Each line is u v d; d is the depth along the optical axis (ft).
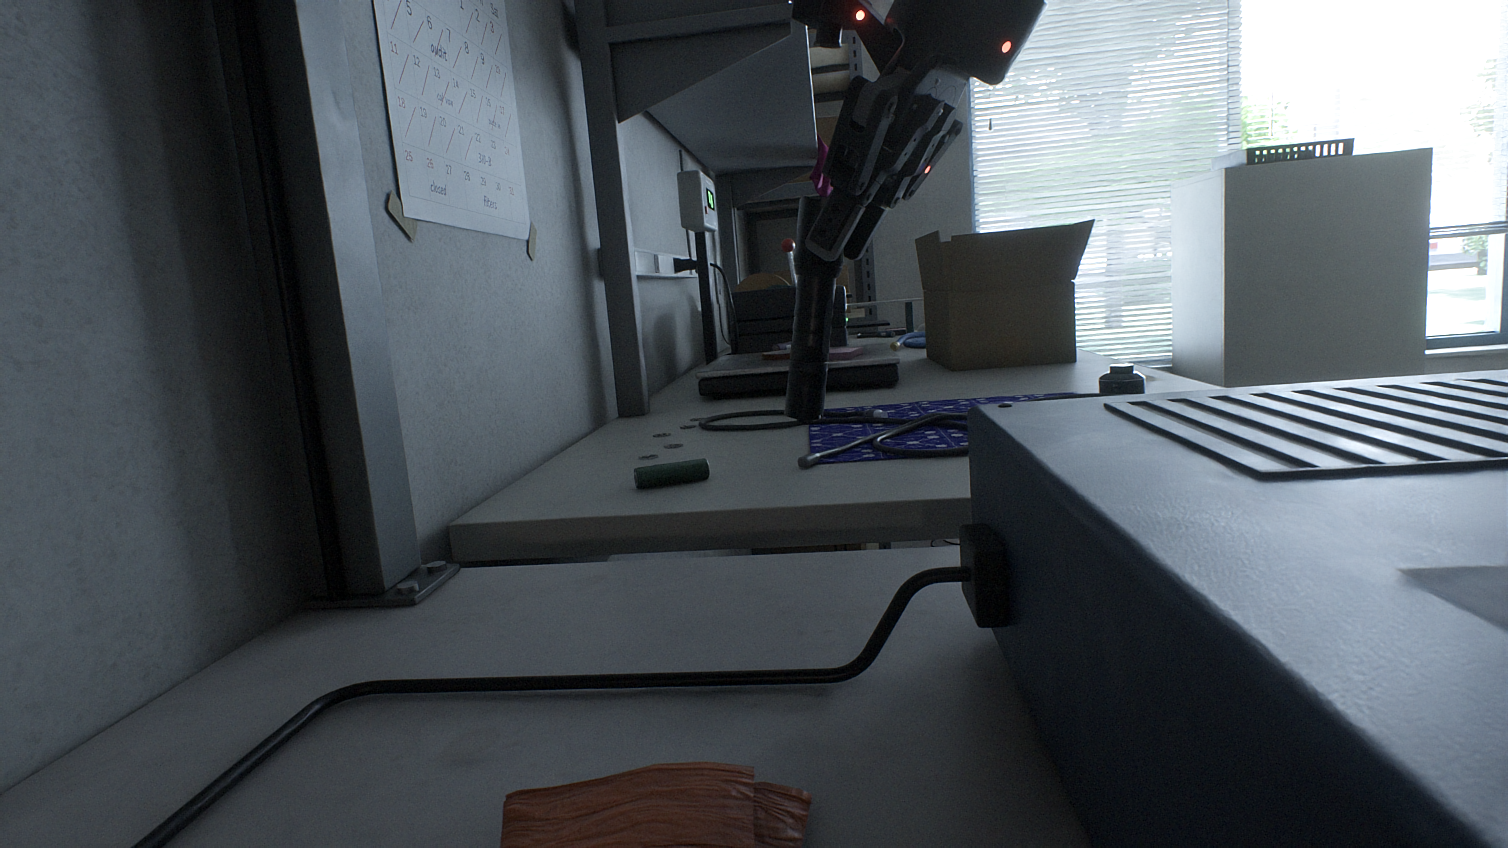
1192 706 0.496
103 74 1.324
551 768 1.014
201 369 1.488
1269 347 9.552
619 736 1.074
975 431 1.220
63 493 1.209
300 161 1.540
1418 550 0.546
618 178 3.834
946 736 1.008
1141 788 0.597
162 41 1.449
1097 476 0.802
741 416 3.689
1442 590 0.479
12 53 1.176
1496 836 0.285
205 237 1.518
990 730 1.012
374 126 2.121
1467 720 0.353
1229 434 0.915
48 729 1.163
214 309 1.529
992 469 1.103
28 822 0.997
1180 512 0.669
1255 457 0.798
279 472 1.676
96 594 1.251
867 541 2.112
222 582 1.504
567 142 3.733
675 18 3.695
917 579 1.115
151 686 1.337
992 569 1.043
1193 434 0.921
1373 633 0.438
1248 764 0.429
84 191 1.276
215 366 1.522
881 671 1.189
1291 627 0.453
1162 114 10.737
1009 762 0.944
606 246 3.890
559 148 3.613
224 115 1.588
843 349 4.451
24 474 1.153
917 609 1.397
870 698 1.115
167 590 1.381
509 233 2.966
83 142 1.280
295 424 1.624
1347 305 9.382
